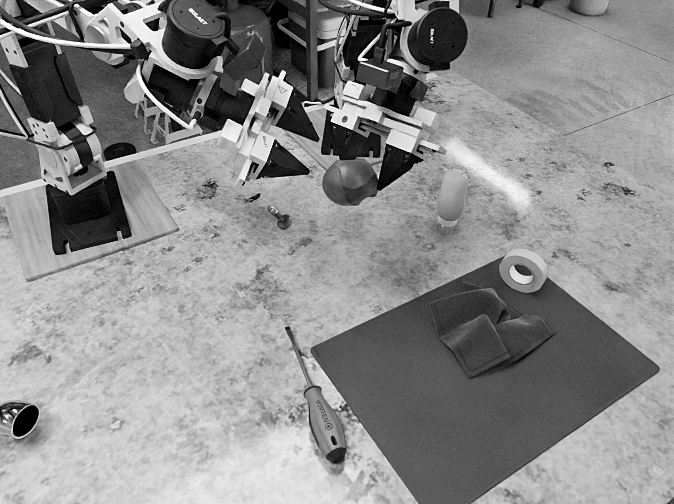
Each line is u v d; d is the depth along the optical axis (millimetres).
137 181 1099
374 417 729
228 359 797
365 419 727
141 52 612
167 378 771
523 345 804
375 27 986
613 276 943
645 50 3574
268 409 738
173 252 961
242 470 675
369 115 733
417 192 1109
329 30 2613
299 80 2868
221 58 2452
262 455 690
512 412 740
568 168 1186
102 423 718
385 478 672
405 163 722
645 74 3304
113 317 850
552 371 790
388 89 722
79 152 896
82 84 3038
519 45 3587
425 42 638
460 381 774
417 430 717
